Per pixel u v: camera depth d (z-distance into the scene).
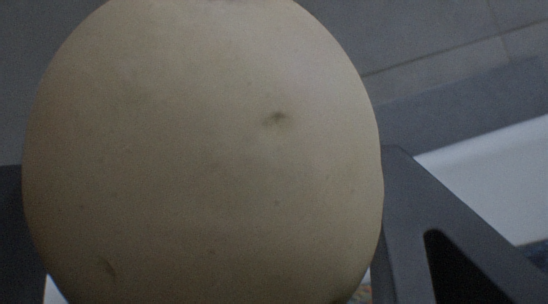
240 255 0.104
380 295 0.130
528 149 0.481
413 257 0.119
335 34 1.382
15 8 1.382
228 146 0.101
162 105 0.100
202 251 0.102
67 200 0.105
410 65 1.374
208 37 0.103
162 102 0.100
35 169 0.109
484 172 0.478
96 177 0.102
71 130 0.103
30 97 1.355
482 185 0.477
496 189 0.476
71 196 0.104
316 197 0.105
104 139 0.101
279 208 0.103
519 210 0.474
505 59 1.379
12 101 1.353
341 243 0.110
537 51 1.382
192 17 0.105
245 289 0.106
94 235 0.104
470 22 1.389
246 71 0.102
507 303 0.115
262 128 0.102
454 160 0.480
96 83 0.103
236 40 0.104
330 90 0.107
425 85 1.368
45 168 0.107
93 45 0.106
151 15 0.106
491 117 0.498
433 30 1.386
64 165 0.104
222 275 0.104
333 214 0.107
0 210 0.117
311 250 0.107
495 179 0.477
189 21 0.104
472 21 1.390
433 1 1.395
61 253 0.109
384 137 0.495
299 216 0.105
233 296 0.106
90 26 0.109
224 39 0.103
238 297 0.106
